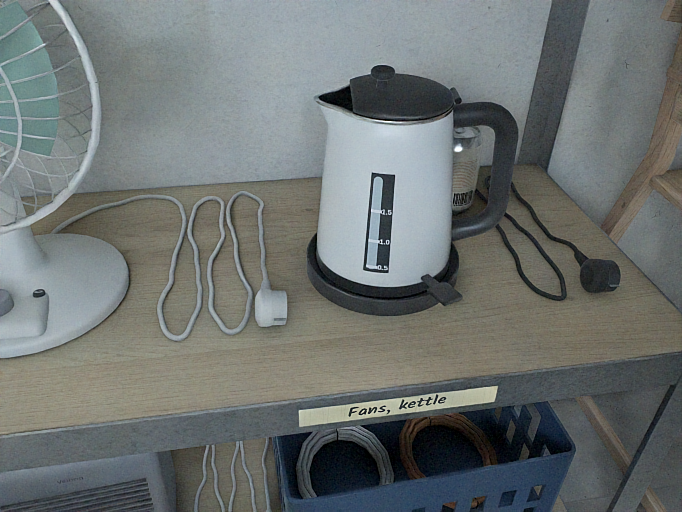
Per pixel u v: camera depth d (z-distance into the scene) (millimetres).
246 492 967
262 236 759
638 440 1196
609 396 1289
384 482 955
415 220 599
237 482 981
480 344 612
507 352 604
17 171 827
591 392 619
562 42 846
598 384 613
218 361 587
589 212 1047
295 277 699
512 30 830
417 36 812
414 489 771
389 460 991
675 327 639
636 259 1135
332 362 588
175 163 860
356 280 639
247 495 962
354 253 623
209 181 886
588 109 925
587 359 598
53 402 541
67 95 778
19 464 534
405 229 601
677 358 610
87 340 607
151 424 533
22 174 830
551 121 903
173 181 876
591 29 849
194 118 826
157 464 794
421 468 1004
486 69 857
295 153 883
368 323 636
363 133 560
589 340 620
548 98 894
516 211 829
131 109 803
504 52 847
